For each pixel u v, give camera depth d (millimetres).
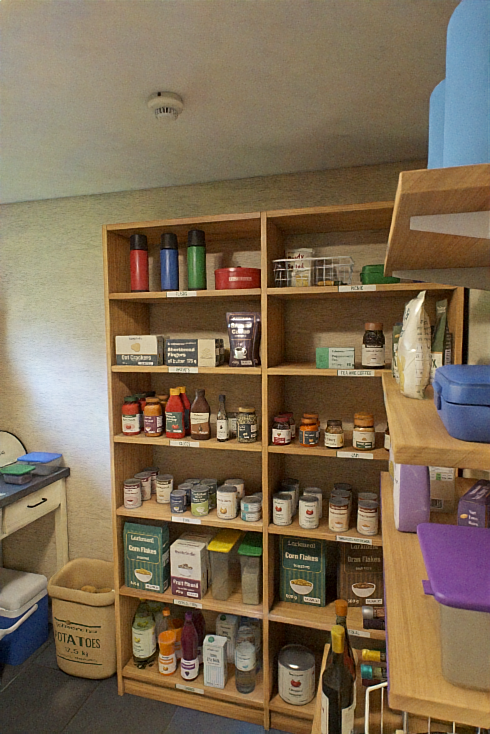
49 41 1063
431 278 1158
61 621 2134
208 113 1427
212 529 2244
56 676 2168
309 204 1980
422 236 733
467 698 534
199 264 1829
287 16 986
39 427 2483
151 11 966
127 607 2076
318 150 1735
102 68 1175
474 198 517
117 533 1985
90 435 2396
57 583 2233
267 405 1745
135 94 1307
